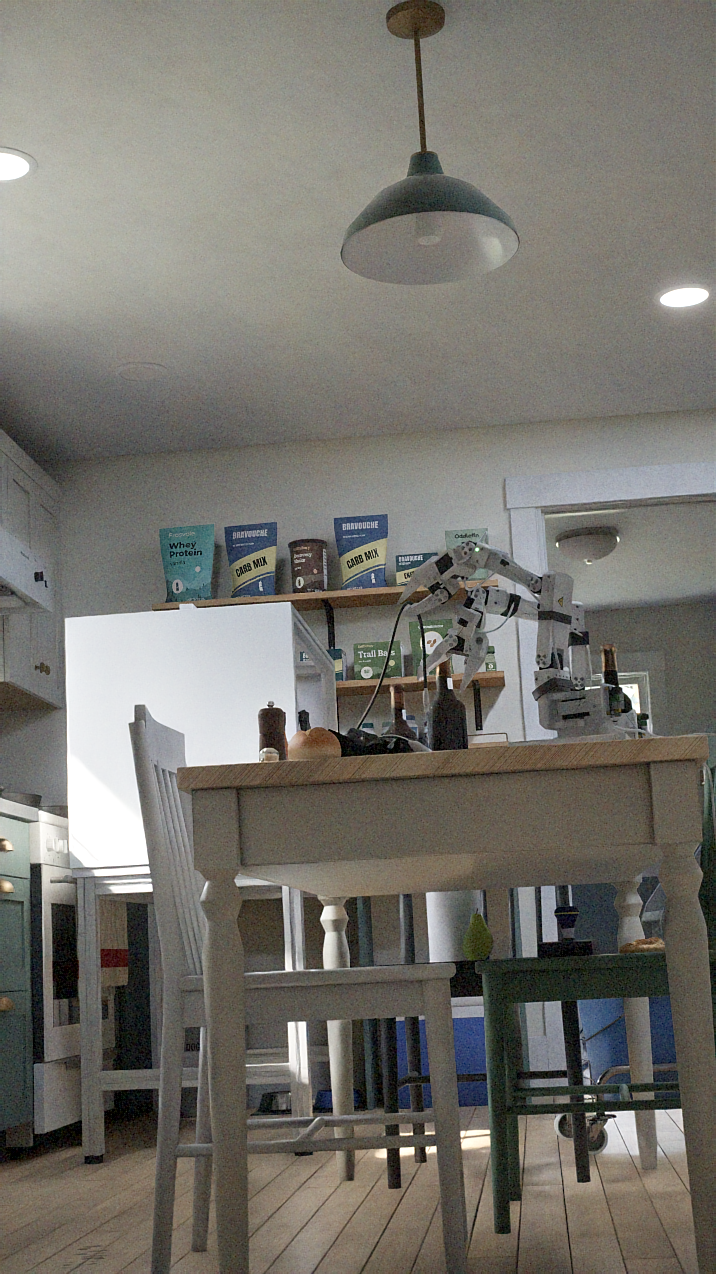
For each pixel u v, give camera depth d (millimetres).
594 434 6064
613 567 8482
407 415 5948
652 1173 3575
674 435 6032
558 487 6018
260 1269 2673
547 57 3614
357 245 3406
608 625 9511
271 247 4500
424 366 5464
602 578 8721
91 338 5079
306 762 2420
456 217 3436
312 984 2567
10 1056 4316
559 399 5858
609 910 9224
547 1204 3210
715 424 6023
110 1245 2984
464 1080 3776
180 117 3790
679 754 2366
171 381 5485
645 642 9471
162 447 6171
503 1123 2931
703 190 4289
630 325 5195
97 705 4476
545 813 2411
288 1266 2689
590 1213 3075
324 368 5436
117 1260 2825
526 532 6006
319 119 3830
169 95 3692
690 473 5977
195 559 5992
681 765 2381
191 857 2991
